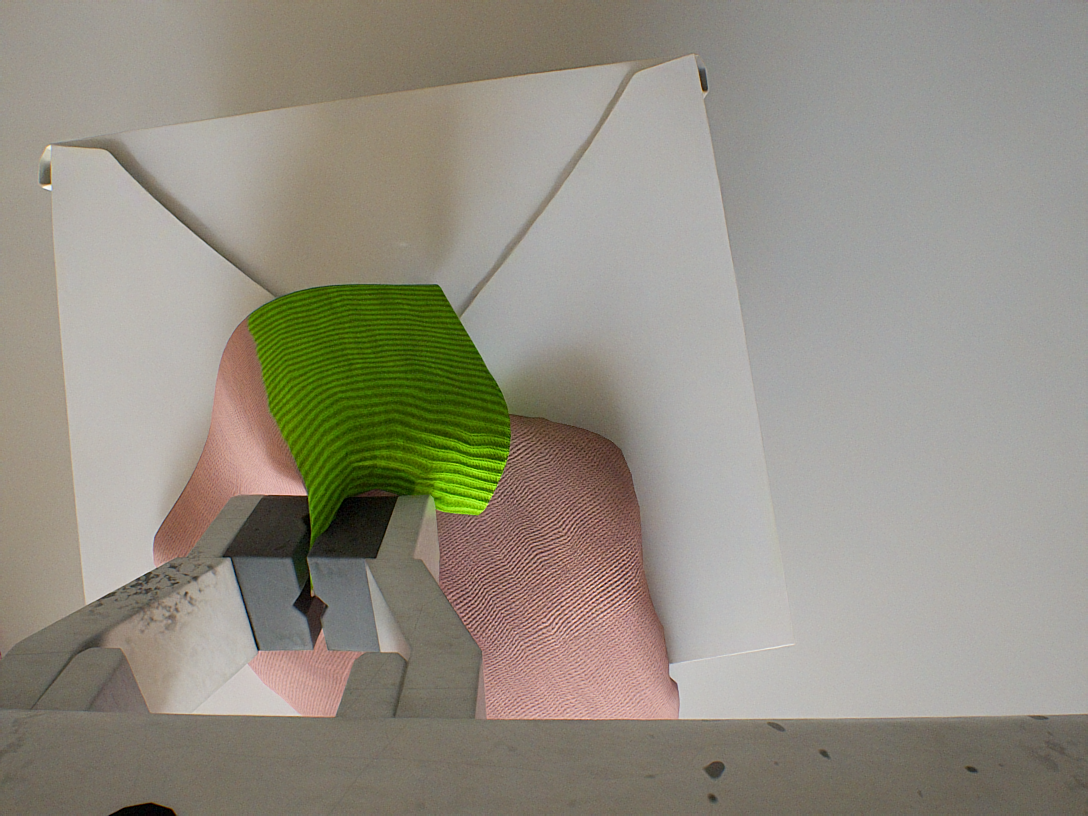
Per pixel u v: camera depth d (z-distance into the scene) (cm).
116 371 14.4
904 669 21.0
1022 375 21.8
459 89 15.1
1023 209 22.2
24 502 21.0
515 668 13.4
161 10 22.3
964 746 5.1
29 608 20.8
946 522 21.4
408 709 6.3
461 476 10.6
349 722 5.4
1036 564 21.3
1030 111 22.5
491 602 13.6
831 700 20.9
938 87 22.5
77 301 14.5
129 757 5.0
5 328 21.5
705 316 14.7
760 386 21.6
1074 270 22.1
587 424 14.5
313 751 5.1
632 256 14.8
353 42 22.3
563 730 5.3
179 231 14.7
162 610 7.8
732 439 14.5
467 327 14.6
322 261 14.8
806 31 22.6
